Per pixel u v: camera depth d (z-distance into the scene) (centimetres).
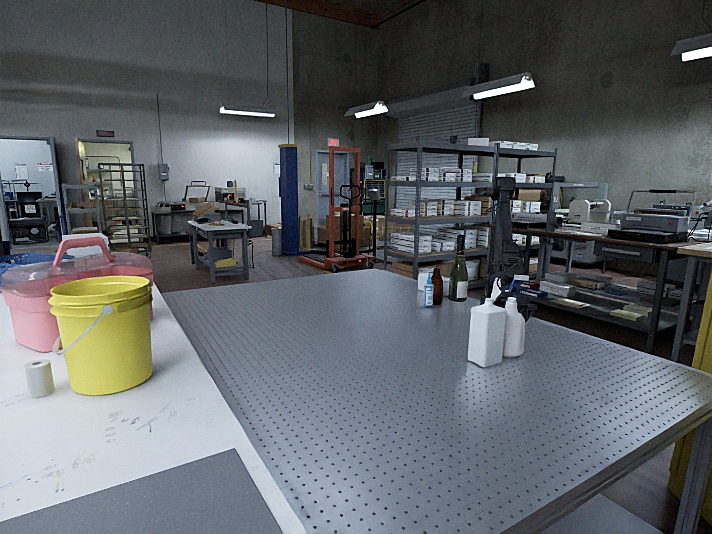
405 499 75.1
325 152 1146.3
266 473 58.8
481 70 843.4
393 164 1163.5
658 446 100.0
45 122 810.3
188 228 987.8
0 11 745.4
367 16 1123.1
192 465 59.7
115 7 835.5
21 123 791.0
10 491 54.2
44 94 801.5
